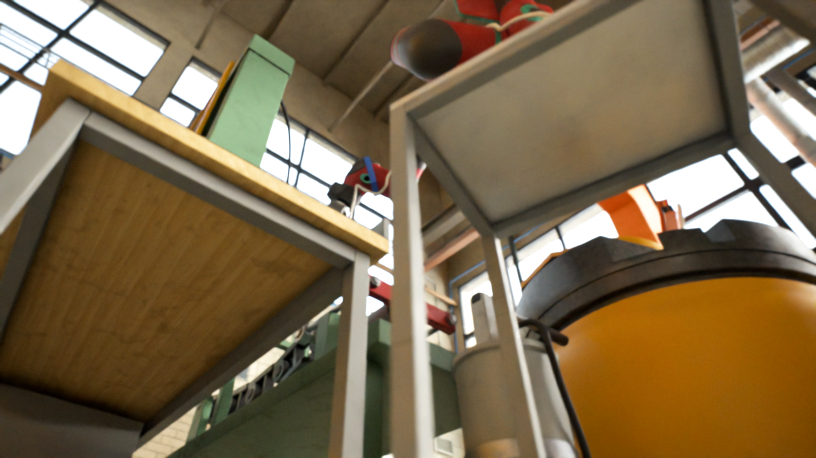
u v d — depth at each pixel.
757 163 0.674
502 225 0.890
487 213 0.890
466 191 0.844
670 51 0.650
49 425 1.527
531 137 0.764
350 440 0.733
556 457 0.783
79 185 0.916
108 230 1.007
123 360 1.436
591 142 0.764
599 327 1.332
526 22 0.904
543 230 8.180
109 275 1.124
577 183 0.827
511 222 0.882
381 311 1.416
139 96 7.274
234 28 10.028
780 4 0.427
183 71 8.285
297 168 8.733
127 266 1.094
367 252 1.015
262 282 1.111
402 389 0.415
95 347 1.386
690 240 1.320
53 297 1.206
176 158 0.838
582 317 1.417
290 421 1.347
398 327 0.461
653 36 0.637
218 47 9.283
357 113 11.242
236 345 1.332
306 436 1.426
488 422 0.850
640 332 1.225
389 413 1.272
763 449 0.955
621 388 1.187
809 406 0.978
